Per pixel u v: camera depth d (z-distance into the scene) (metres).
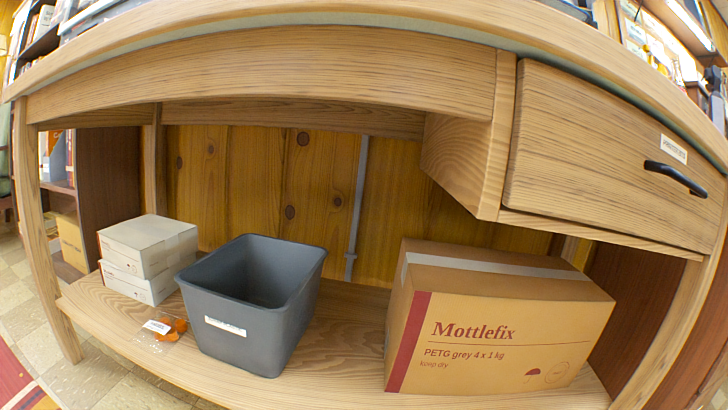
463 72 0.200
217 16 0.178
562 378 0.385
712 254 0.130
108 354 0.597
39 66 0.228
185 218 0.960
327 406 0.402
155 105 0.781
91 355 0.563
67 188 0.679
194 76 0.242
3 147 0.755
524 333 0.371
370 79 0.217
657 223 0.164
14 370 0.337
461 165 0.300
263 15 0.193
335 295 0.758
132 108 0.692
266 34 0.220
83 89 0.275
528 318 0.364
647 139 0.150
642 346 0.353
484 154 0.224
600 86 0.168
